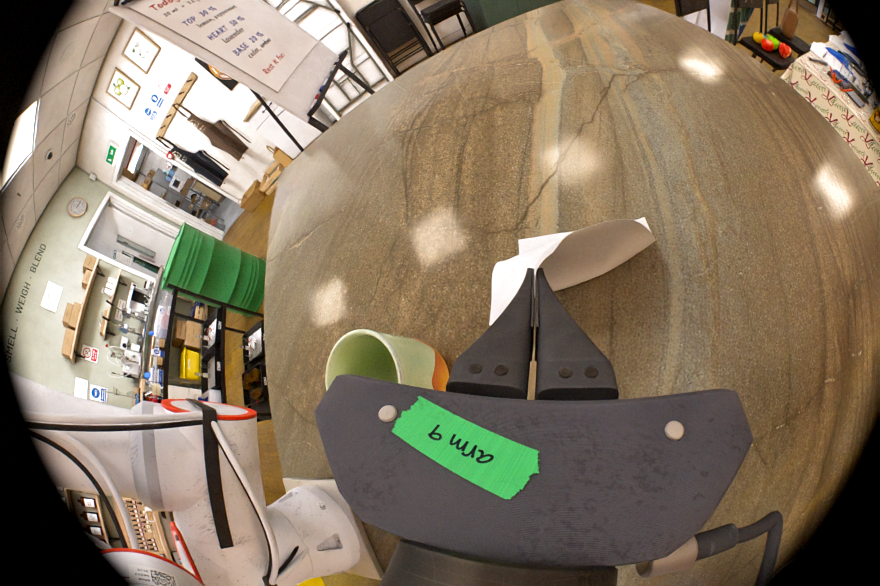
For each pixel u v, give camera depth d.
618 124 0.279
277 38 0.720
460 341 0.269
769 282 0.137
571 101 0.326
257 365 1.307
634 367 0.187
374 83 2.209
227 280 1.597
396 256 0.349
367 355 0.234
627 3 0.377
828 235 0.090
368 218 0.404
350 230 0.413
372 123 0.532
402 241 0.354
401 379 0.164
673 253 0.204
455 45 0.551
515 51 0.435
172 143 1.717
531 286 0.137
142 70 0.923
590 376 0.068
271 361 0.392
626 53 0.317
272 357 0.394
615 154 0.268
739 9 0.394
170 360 1.779
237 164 2.457
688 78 0.249
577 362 0.075
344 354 0.207
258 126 2.004
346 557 0.170
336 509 0.219
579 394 0.067
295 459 0.294
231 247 1.739
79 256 0.906
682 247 0.201
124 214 1.711
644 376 0.180
